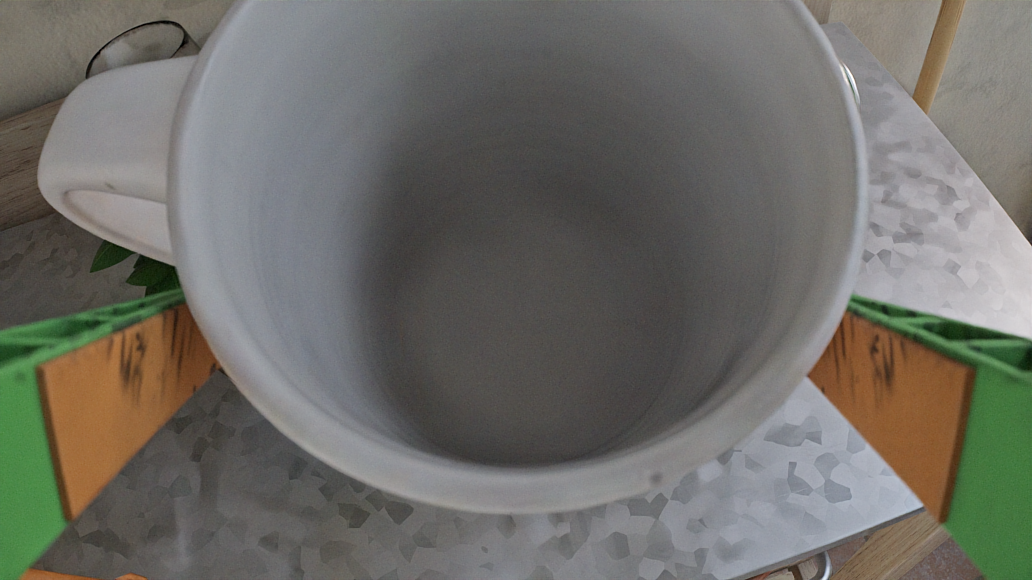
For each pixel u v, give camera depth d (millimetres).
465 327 189
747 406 79
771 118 105
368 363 161
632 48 129
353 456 77
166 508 407
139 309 90
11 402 56
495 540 381
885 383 76
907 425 71
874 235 476
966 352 63
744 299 124
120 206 138
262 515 400
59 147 105
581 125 159
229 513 402
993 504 56
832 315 81
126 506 409
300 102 114
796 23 93
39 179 112
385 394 160
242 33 94
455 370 186
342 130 134
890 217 484
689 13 110
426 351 187
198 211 87
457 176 177
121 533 398
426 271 190
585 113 155
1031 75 814
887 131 534
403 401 170
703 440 77
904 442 72
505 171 180
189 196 86
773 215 111
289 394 80
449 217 188
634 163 160
